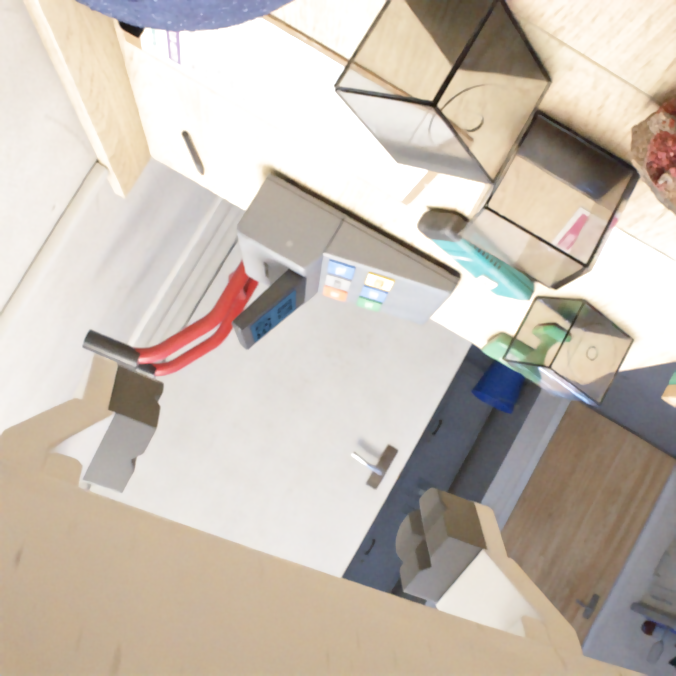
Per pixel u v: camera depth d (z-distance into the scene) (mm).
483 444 5876
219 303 1448
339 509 3015
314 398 3030
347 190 960
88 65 856
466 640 146
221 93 871
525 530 5235
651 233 666
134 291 1851
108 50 883
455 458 5929
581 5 462
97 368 171
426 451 5915
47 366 1486
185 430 2963
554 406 5312
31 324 1258
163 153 1228
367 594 144
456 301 1139
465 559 188
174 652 116
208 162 1149
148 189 1477
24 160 901
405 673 133
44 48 795
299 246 1011
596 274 802
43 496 126
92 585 118
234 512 2966
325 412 3032
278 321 1160
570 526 5263
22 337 1250
